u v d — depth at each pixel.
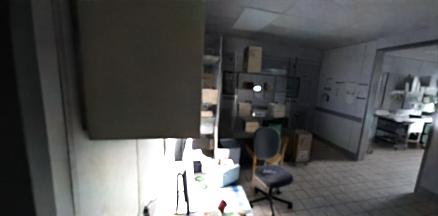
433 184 2.818
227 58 4.678
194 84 0.447
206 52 4.507
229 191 1.468
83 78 0.397
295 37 4.167
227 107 4.879
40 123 0.293
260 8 2.657
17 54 0.253
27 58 0.268
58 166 0.349
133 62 0.402
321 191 2.847
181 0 0.405
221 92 4.759
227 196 1.403
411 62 5.637
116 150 0.594
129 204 0.724
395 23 2.837
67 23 0.364
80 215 0.417
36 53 0.283
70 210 0.386
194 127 0.467
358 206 2.549
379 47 3.696
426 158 2.904
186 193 1.015
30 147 0.277
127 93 0.410
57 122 0.343
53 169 0.337
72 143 0.382
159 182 1.313
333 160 4.090
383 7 2.324
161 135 0.448
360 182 3.210
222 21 3.404
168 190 1.419
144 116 0.429
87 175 0.441
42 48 0.308
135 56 0.401
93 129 0.404
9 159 0.267
